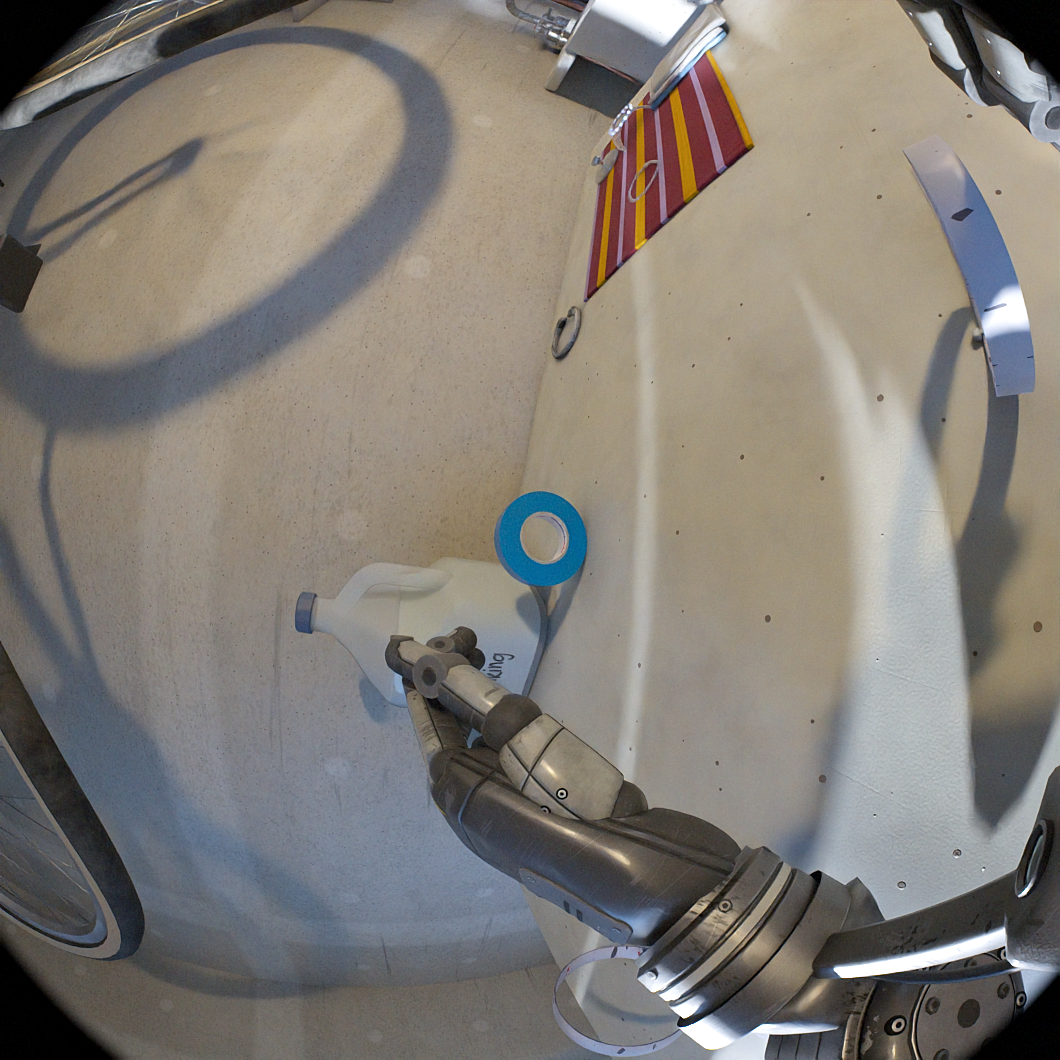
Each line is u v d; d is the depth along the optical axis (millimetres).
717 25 155
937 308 86
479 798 99
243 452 418
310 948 462
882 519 114
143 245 287
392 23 333
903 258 95
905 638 97
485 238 509
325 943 478
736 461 195
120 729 336
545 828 88
